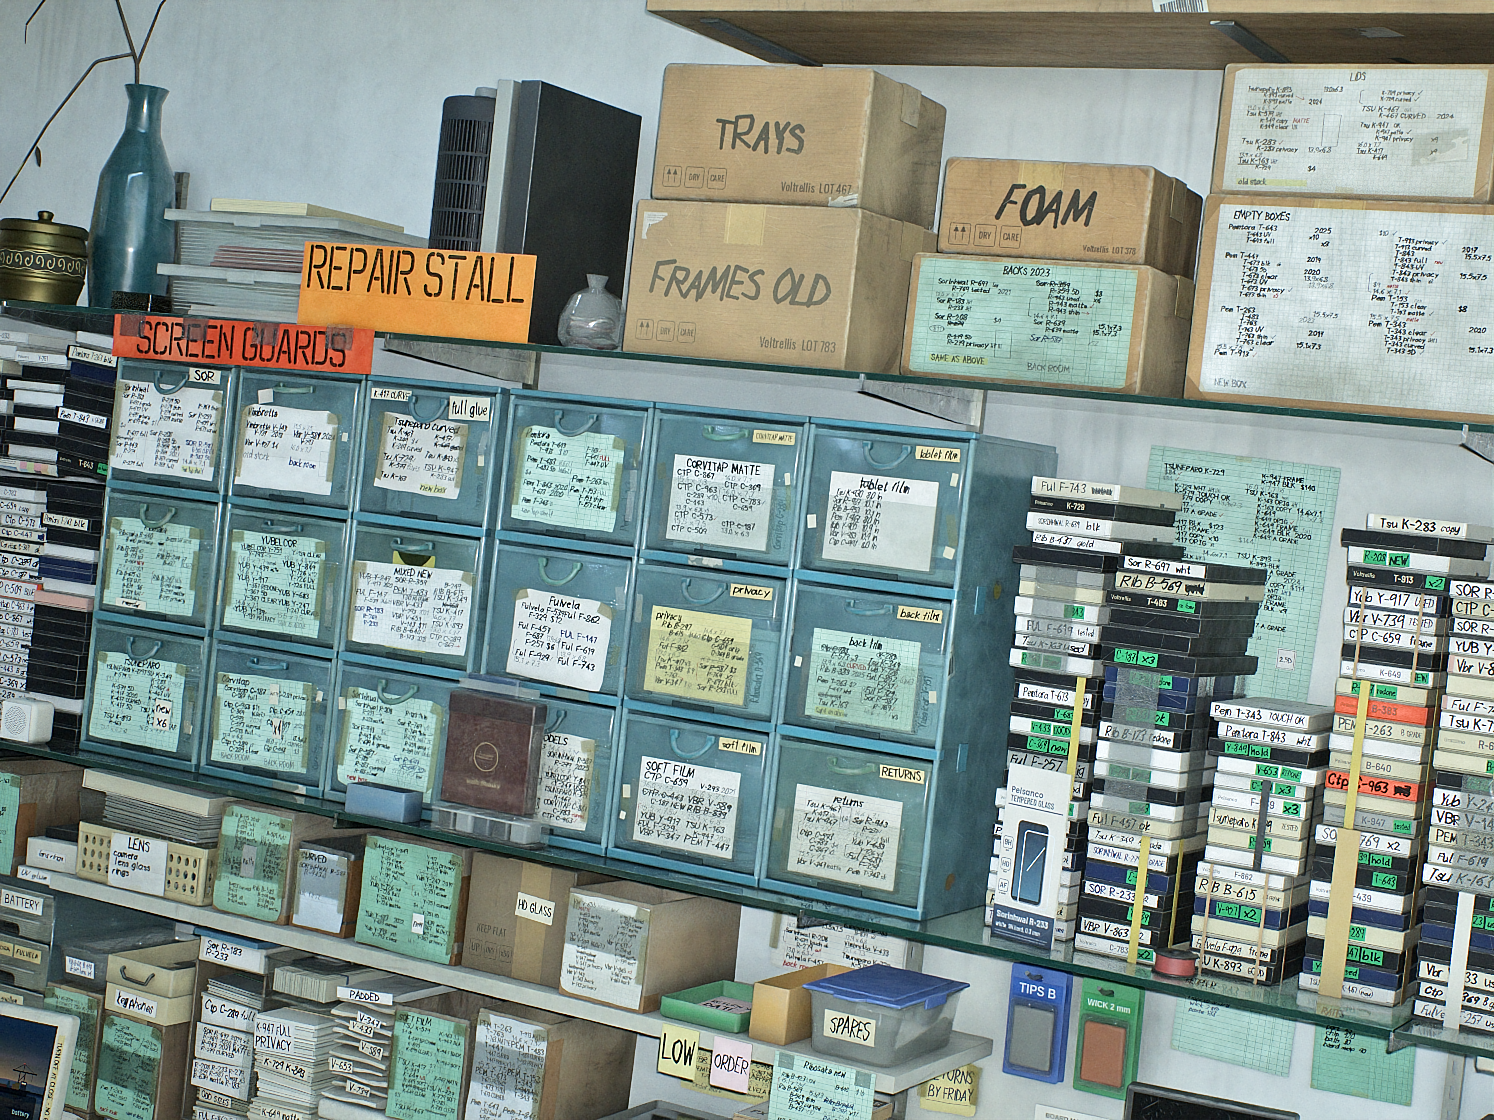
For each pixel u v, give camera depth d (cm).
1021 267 242.5
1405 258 222.4
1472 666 224.0
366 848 281.9
